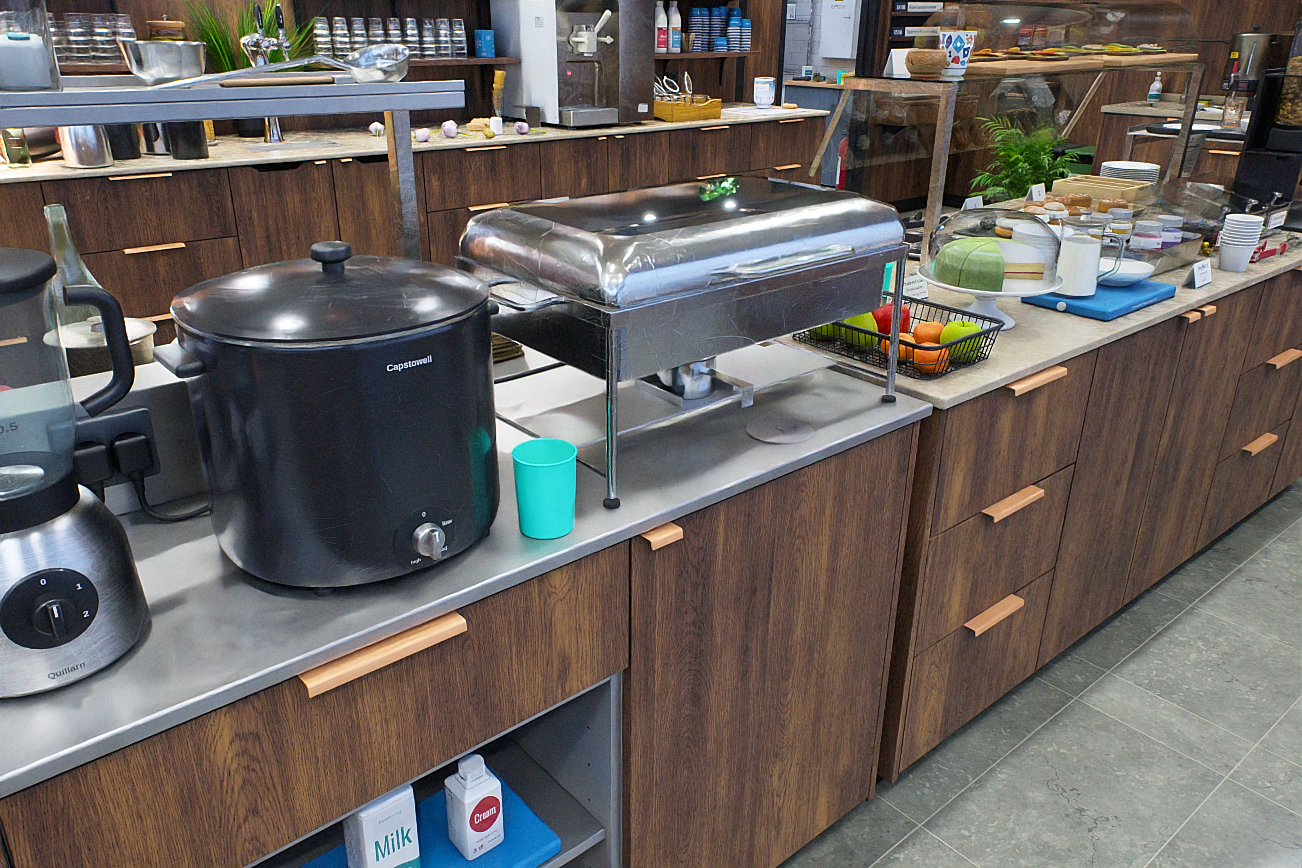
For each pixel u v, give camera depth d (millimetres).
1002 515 1801
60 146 3584
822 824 1759
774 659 1496
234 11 4226
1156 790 2036
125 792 875
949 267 1872
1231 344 2374
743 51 5818
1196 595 2711
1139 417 2146
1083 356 1875
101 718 855
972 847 1888
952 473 1683
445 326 987
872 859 1857
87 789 852
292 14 4378
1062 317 1992
